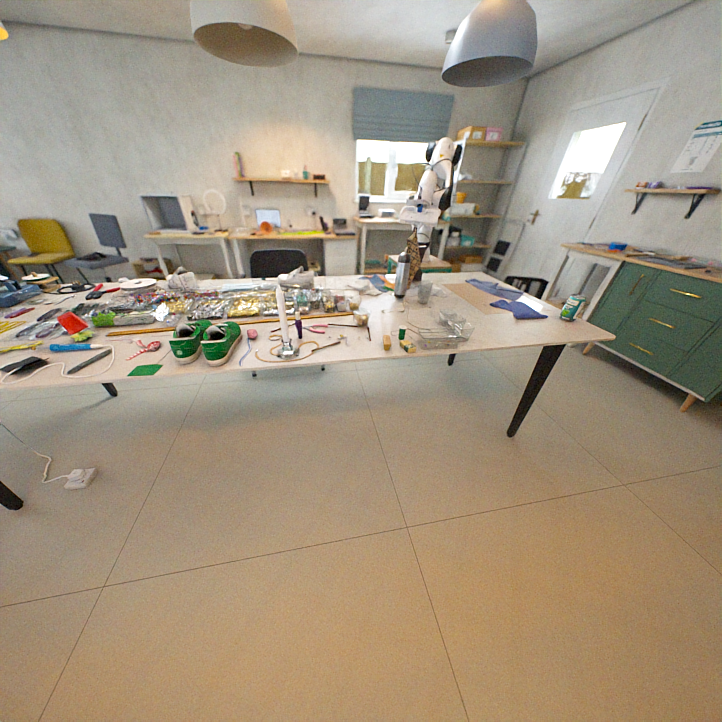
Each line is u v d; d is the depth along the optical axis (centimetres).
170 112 283.0
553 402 183.2
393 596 94.3
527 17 75.0
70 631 85.1
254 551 104.8
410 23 220.9
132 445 145.5
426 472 135.8
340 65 285.6
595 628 88.5
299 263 200.6
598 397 188.8
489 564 103.0
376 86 300.3
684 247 201.7
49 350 88.8
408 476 133.6
